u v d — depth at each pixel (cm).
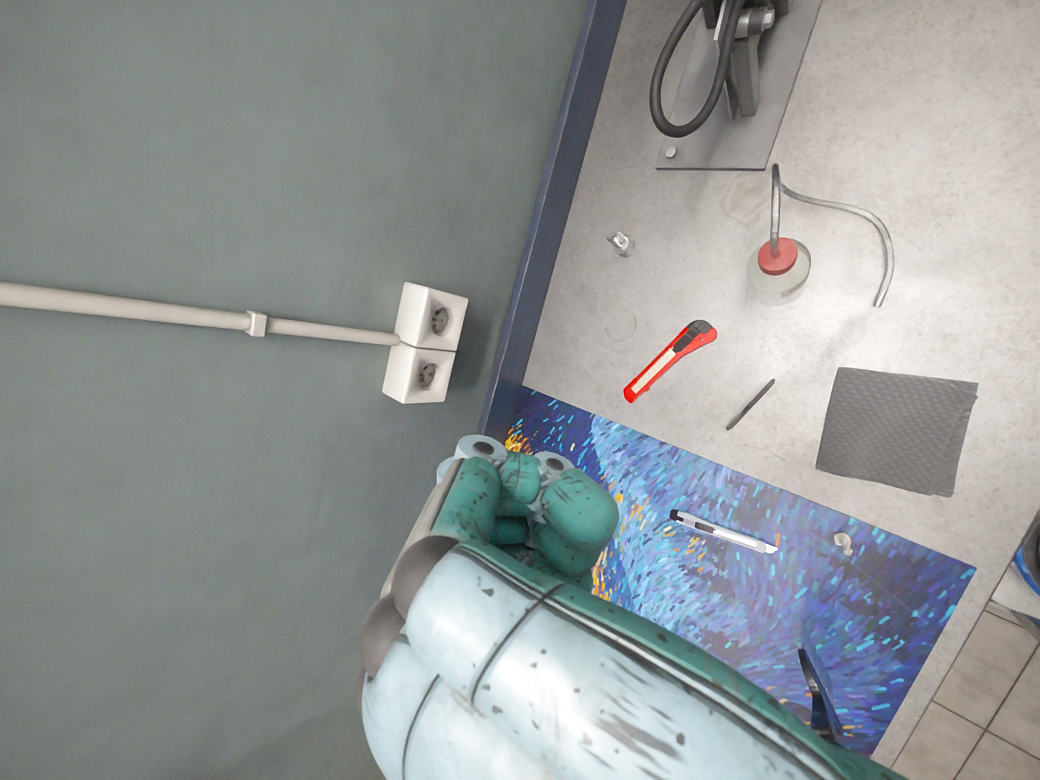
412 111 42.2
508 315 63.5
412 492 62.2
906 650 41.2
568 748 5.6
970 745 97.1
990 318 38.0
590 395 63.6
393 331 49.5
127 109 26.1
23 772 32.8
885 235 42.6
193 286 32.1
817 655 44.8
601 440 62.1
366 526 56.6
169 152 28.4
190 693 43.0
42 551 29.7
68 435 28.9
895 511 42.1
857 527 43.7
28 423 27.0
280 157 34.0
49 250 25.3
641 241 58.7
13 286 23.8
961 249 39.1
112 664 35.9
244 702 49.2
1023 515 36.6
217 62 28.9
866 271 43.6
